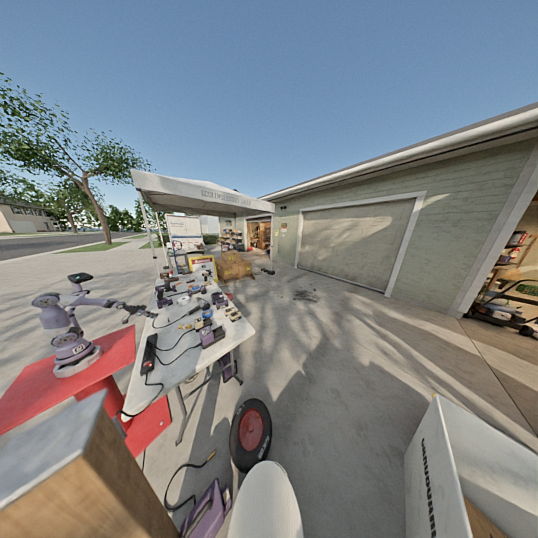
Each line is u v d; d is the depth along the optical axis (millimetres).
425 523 486
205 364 678
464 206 1918
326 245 3918
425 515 496
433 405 637
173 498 641
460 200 1936
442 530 413
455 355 1462
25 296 2413
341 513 617
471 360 1407
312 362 1344
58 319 575
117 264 4667
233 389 1096
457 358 1426
